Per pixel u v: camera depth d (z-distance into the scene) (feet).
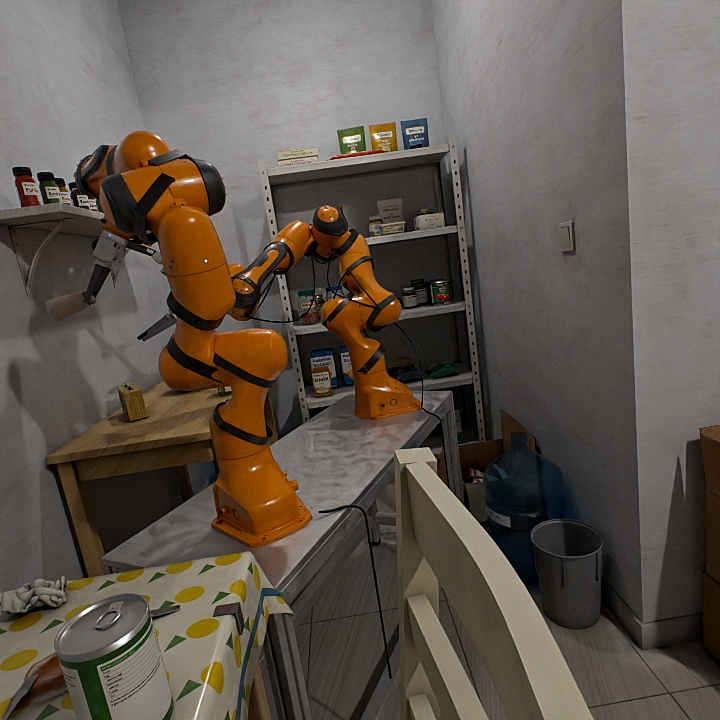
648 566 4.203
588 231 4.226
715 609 3.991
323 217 5.140
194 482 7.897
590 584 4.533
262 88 8.082
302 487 3.666
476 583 0.959
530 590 5.252
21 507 3.899
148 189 2.746
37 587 2.061
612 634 4.532
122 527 5.419
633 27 3.382
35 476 4.120
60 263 4.986
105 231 4.128
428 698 1.582
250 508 3.010
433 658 1.271
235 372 3.040
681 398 3.929
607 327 4.155
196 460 4.396
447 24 7.307
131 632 1.312
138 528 5.784
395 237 7.416
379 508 7.454
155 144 2.956
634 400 3.920
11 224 4.187
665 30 3.400
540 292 5.422
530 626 0.763
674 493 4.086
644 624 4.289
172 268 2.764
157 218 2.745
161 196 2.778
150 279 7.339
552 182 4.748
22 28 4.945
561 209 4.649
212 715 1.494
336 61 8.078
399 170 8.386
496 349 7.328
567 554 5.079
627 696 3.916
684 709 3.747
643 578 4.222
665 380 3.891
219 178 2.970
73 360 4.954
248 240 8.521
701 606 4.315
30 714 1.535
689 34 3.415
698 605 4.311
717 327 3.835
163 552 3.034
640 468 4.022
